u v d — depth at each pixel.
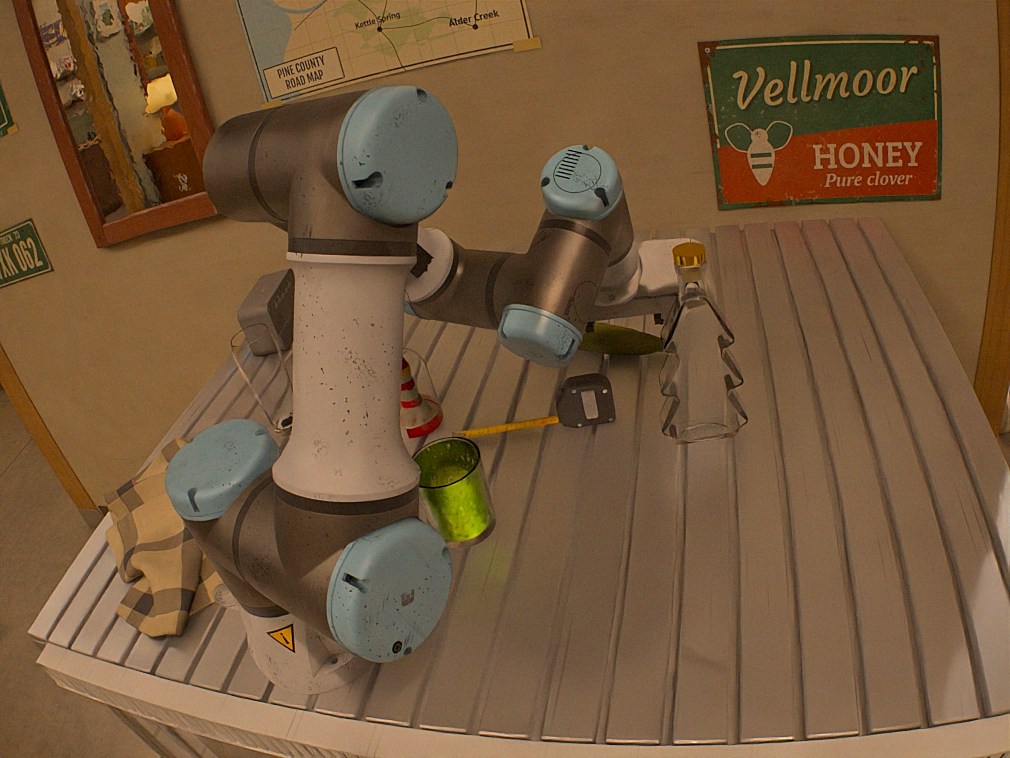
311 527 0.378
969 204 0.996
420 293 0.555
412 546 0.396
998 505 0.514
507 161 1.143
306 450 0.383
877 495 0.567
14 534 2.209
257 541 0.414
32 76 1.171
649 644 0.509
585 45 1.003
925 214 1.030
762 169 1.058
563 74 1.038
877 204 1.044
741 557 0.555
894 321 0.767
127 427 1.765
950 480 0.554
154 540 0.693
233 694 0.541
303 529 0.380
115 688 0.560
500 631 0.565
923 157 0.973
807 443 0.643
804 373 0.729
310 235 0.355
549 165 0.534
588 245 0.528
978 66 0.859
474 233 1.234
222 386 1.001
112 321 1.541
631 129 1.070
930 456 0.584
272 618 0.500
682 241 0.657
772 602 0.511
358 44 1.059
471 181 1.177
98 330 1.570
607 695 0.493
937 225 1.035
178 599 0.616
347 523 0.377
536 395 0.805
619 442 0.708
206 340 1.510
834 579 0.511
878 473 0.603
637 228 1.169
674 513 0.614
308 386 0.378
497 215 1.206
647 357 0.840
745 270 0.937
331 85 1.110
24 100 1.210
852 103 0.957
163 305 1.476
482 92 1.079
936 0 0.820
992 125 0.906
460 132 1.127
